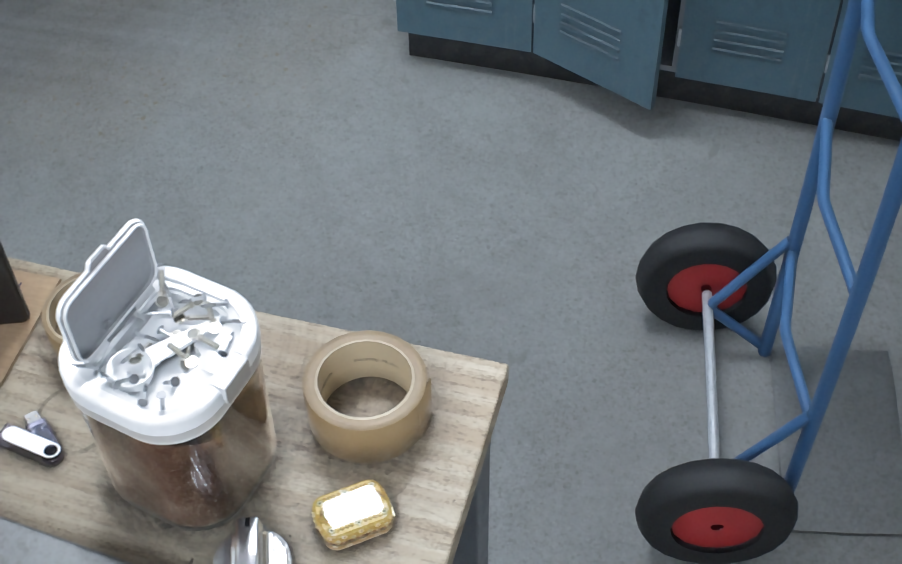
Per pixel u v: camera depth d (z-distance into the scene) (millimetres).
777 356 2122
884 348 2141
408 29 2583
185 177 2459
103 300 831
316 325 1065
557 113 2566
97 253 803
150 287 881
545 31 2474
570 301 2227
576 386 2102
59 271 1111
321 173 2458
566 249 2311
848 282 1502
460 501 946
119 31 2789
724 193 2403
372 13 2808
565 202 2393
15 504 947
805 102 2497
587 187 2419
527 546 1900
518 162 2469
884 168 2446
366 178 2446
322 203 2402
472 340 2172
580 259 2294
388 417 942
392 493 952
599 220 2360
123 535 929
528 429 2045
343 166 2470
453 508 942
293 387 1021
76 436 990
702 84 2540
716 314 2052
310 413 958
